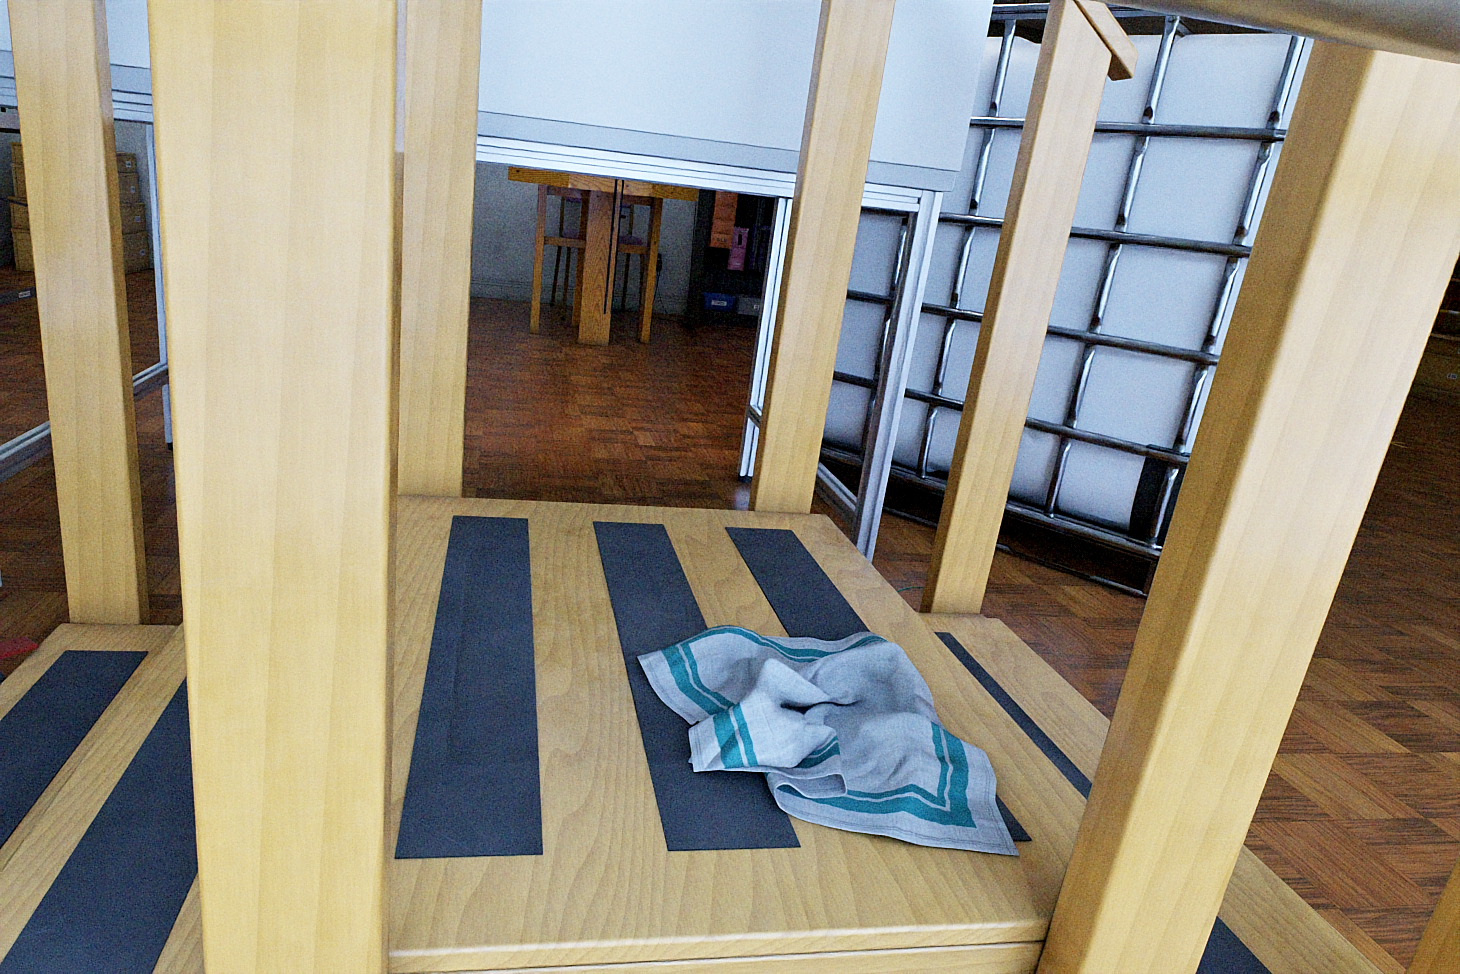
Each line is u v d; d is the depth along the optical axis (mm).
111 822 718
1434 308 445
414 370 1160
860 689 823
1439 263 437
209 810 421
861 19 1115
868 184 1400
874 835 652
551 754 701
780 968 563
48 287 1060
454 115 1073
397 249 372
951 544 1377
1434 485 3333
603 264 4082
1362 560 2381
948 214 2073
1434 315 446
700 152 1337
